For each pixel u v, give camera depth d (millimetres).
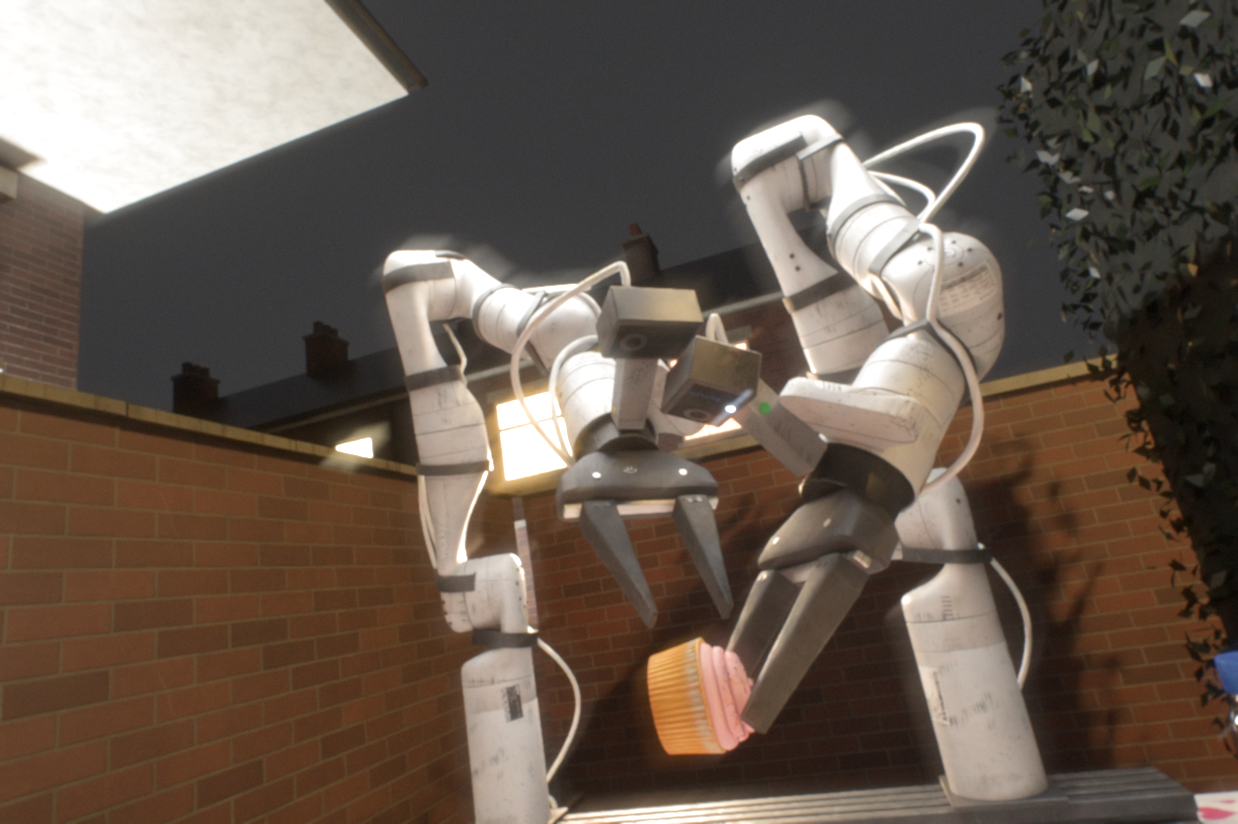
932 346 477
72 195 5489
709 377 429
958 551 718
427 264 878
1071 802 657
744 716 366
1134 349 2111
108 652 1598
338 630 2336
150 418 1797
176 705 1726
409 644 2694
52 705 1462
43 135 4850
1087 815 651
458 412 888
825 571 384
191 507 1898
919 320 501
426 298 881
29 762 1399
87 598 1580
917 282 502
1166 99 1676
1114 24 1814
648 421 602
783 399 451
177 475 1879
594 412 563
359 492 2614
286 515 2229
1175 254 1535
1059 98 2202
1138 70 1758
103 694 1566
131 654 1647
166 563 1788
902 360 473
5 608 1421
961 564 718
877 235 576
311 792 2068
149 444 1820
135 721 1620
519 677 871
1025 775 675
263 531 2122
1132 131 1848
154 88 4617
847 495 416
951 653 712
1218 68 1479
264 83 4727
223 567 1953
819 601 378
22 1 3890
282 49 4484
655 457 547
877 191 627
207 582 1892
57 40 4159
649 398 538
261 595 2059
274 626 2078
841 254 620
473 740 853
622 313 475
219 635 1890
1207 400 1802
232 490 2045
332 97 4948
